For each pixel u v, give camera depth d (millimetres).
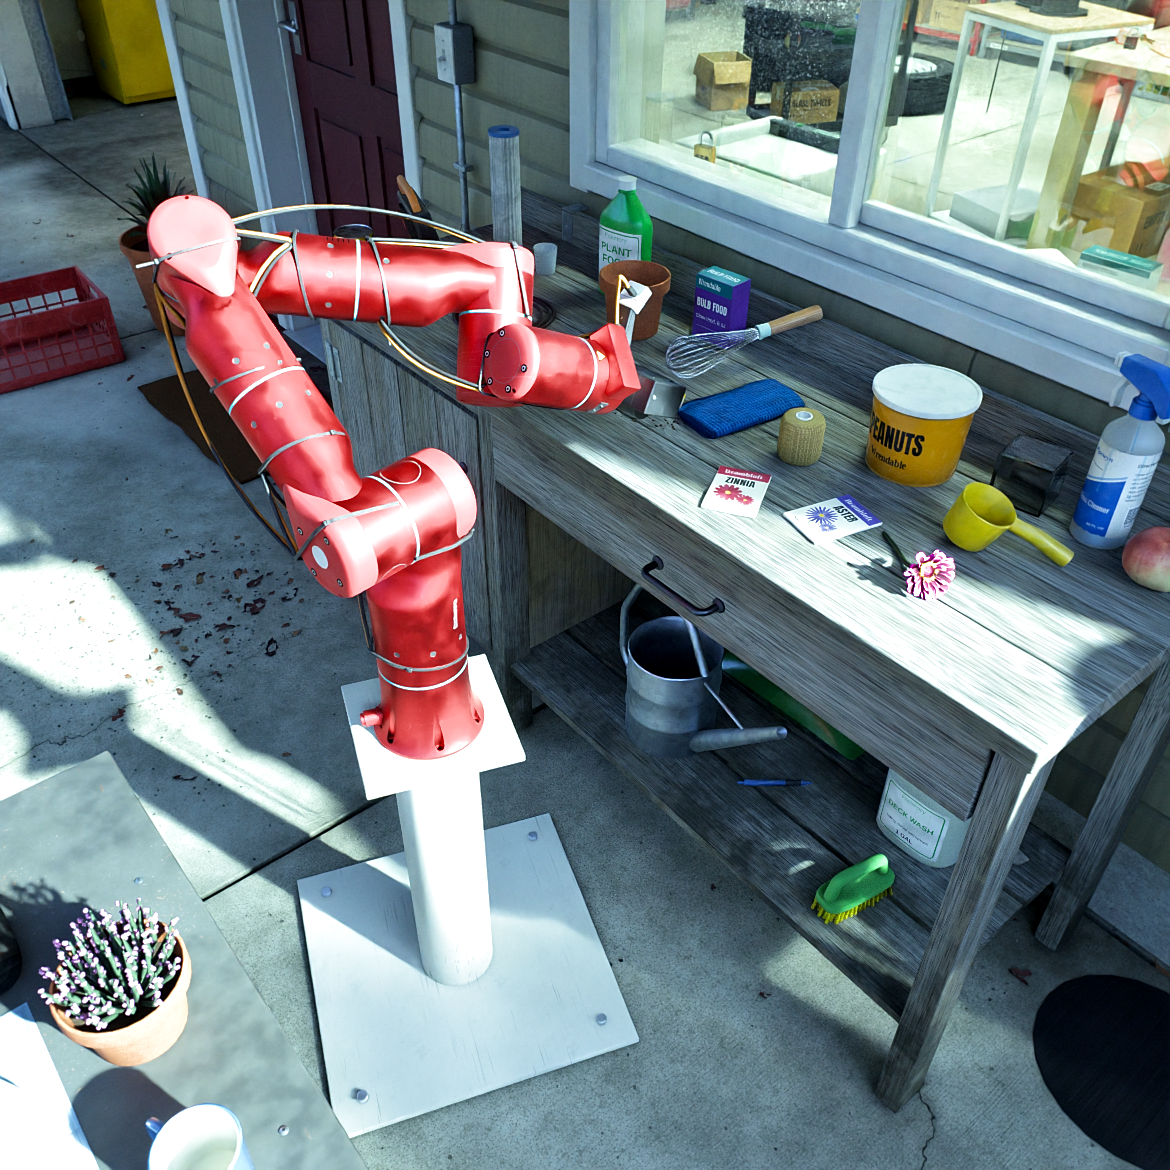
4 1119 1062
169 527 2962
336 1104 1704
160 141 5765
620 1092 1734
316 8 3219
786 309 1919
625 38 2128
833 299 1913
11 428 3377
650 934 1963
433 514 1276
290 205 3697
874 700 1356
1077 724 1207
